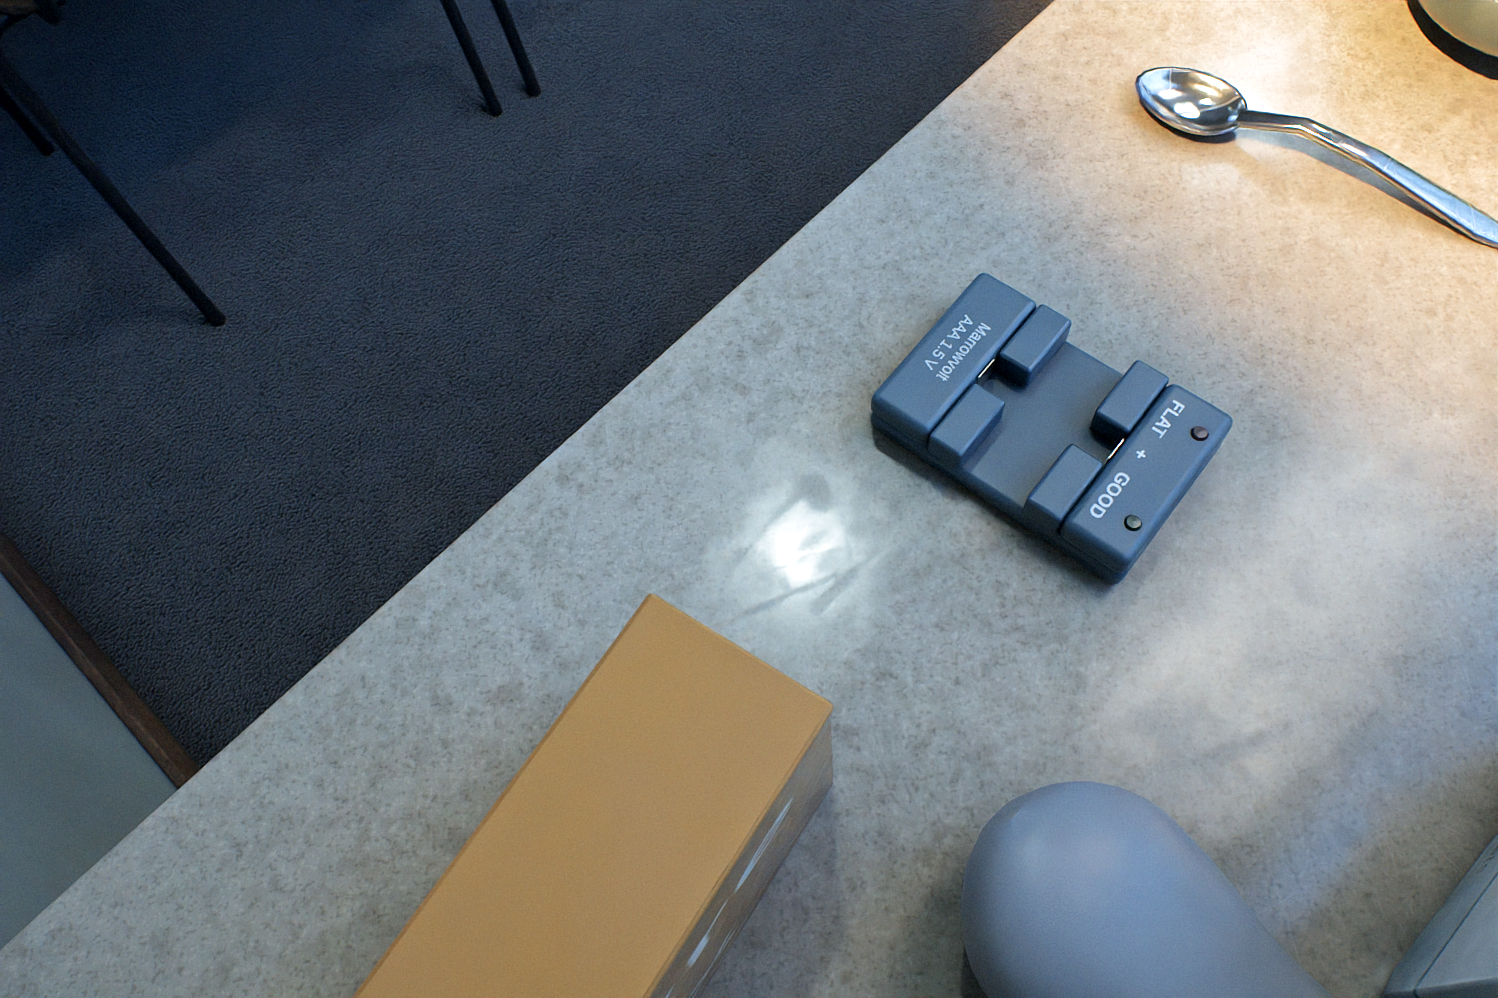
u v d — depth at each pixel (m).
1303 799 0.309
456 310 1.491
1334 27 0.428
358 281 1.521
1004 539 0.347
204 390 1.462
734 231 1.518
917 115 1.585
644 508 0.359
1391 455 0.351
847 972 0.298
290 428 1.429
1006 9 1.662
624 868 0.238
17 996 0.308
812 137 1.580
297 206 1.584
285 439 1.423
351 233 1.557
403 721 0.334
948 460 0.347
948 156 0.412
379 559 1.344
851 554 0.348
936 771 0.318
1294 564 0.338
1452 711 0.317
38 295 1.545
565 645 0.341
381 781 0.327
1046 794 0.276
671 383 0.378
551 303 1.487
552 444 1.396
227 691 1.285
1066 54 0.430
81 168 1.279
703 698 0.253
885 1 1.684
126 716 1.195
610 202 1.553
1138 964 0.255
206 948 0.310
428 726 0.333
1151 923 0.259
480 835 0.243
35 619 1.240
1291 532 0.342
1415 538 0.339
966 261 0.392
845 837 0.312
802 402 0.372
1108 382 0.359
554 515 0.360
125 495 1.402
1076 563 0.342
